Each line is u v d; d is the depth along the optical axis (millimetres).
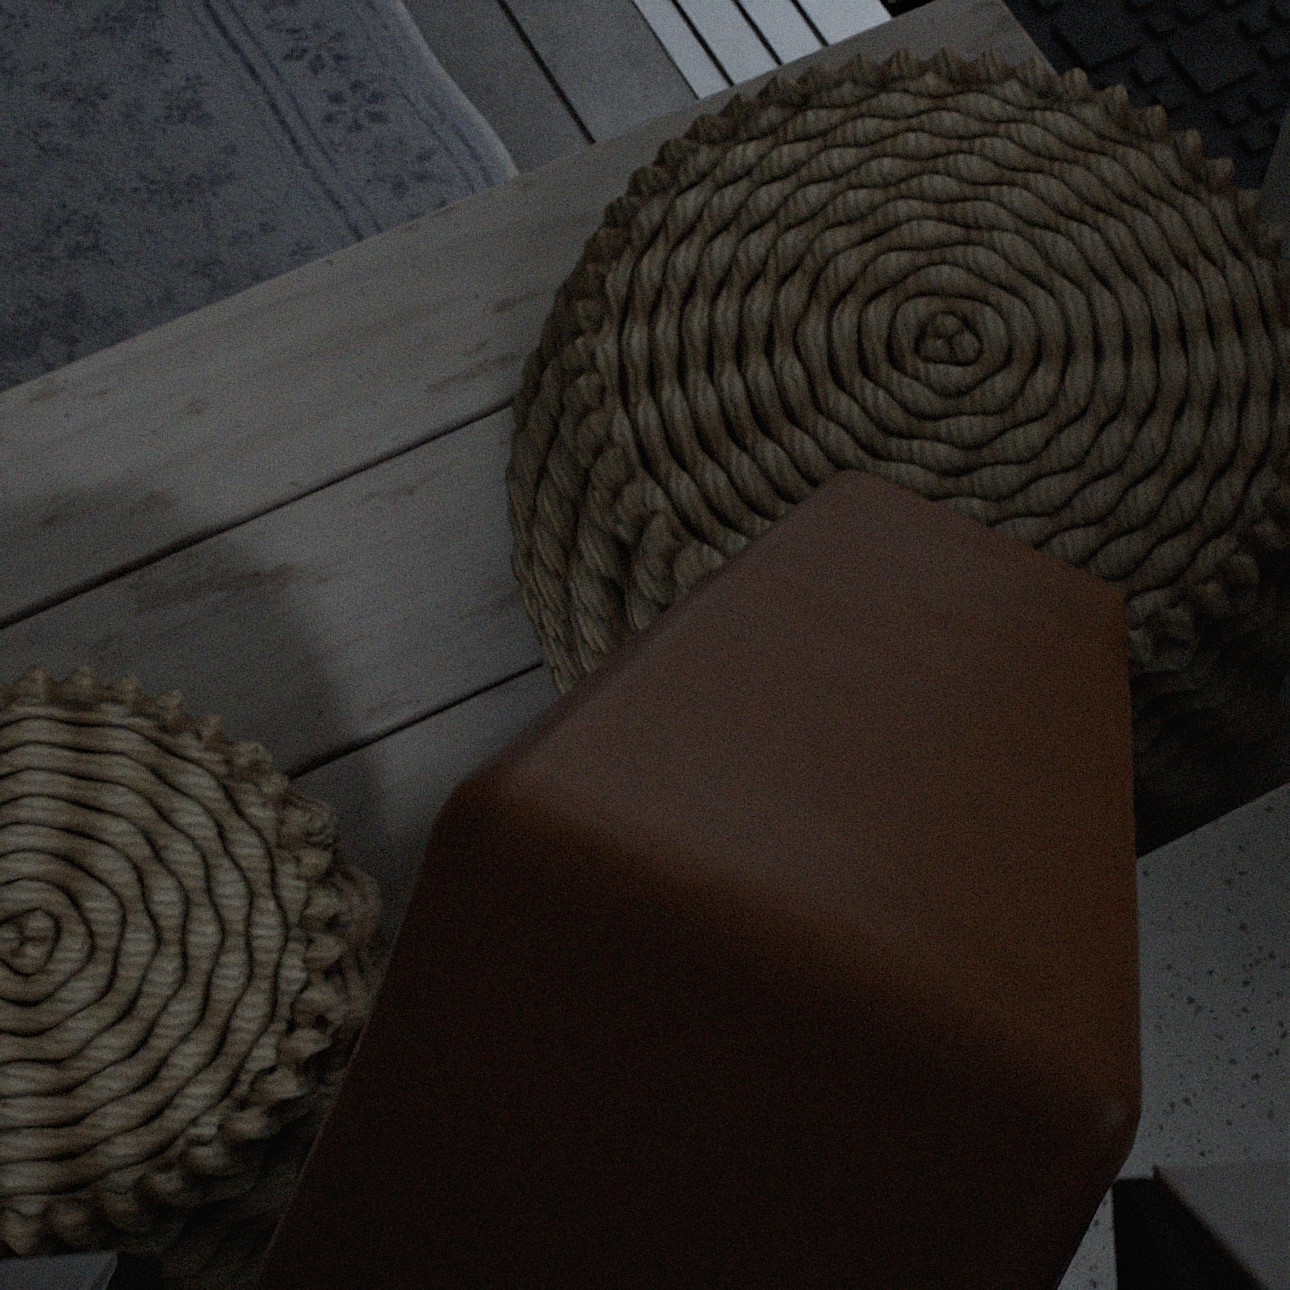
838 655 154
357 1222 108
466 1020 106
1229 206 647
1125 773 163
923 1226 104
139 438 745
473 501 736
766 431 618
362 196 1706
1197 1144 515
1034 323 627
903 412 616
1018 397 619
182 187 1708
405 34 1759
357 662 714
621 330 632
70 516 734
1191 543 605
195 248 1686
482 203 782
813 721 135
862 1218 104
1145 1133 516
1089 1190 104
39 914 581
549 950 105
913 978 104
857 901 109
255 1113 565
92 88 1744
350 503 736
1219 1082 520
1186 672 609
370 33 1760
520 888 104
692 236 643
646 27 1776
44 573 726
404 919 107
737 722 129
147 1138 563
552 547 644
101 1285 124
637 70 1760
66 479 739
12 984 575
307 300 766
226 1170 560
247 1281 590
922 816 126
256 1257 591
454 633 718
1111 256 638
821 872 111
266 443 745
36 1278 124
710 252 637
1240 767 701
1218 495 609
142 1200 557
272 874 593
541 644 683
